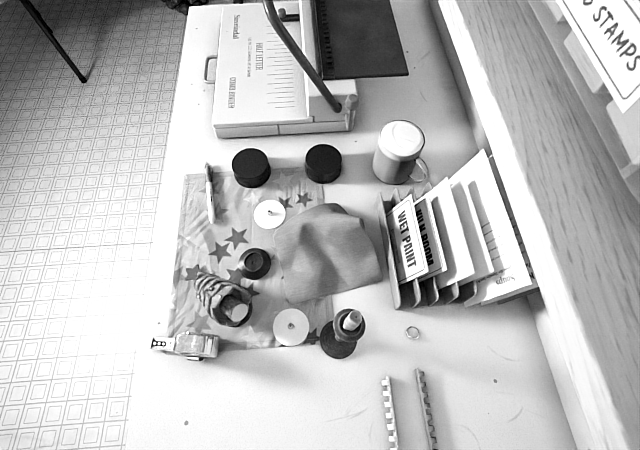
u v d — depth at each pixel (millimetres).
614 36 187
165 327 573
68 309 1473
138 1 2390
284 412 518
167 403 524
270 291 597
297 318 575
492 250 528
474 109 731
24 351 1400
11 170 1784
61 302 1486
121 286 1515
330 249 613
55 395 1330
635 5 173
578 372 171
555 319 185
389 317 578
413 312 582
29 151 1837
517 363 545
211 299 525
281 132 732
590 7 201
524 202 206
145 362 550
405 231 582
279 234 621
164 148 1838
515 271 485
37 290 1509
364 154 722
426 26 898
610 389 156
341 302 590
